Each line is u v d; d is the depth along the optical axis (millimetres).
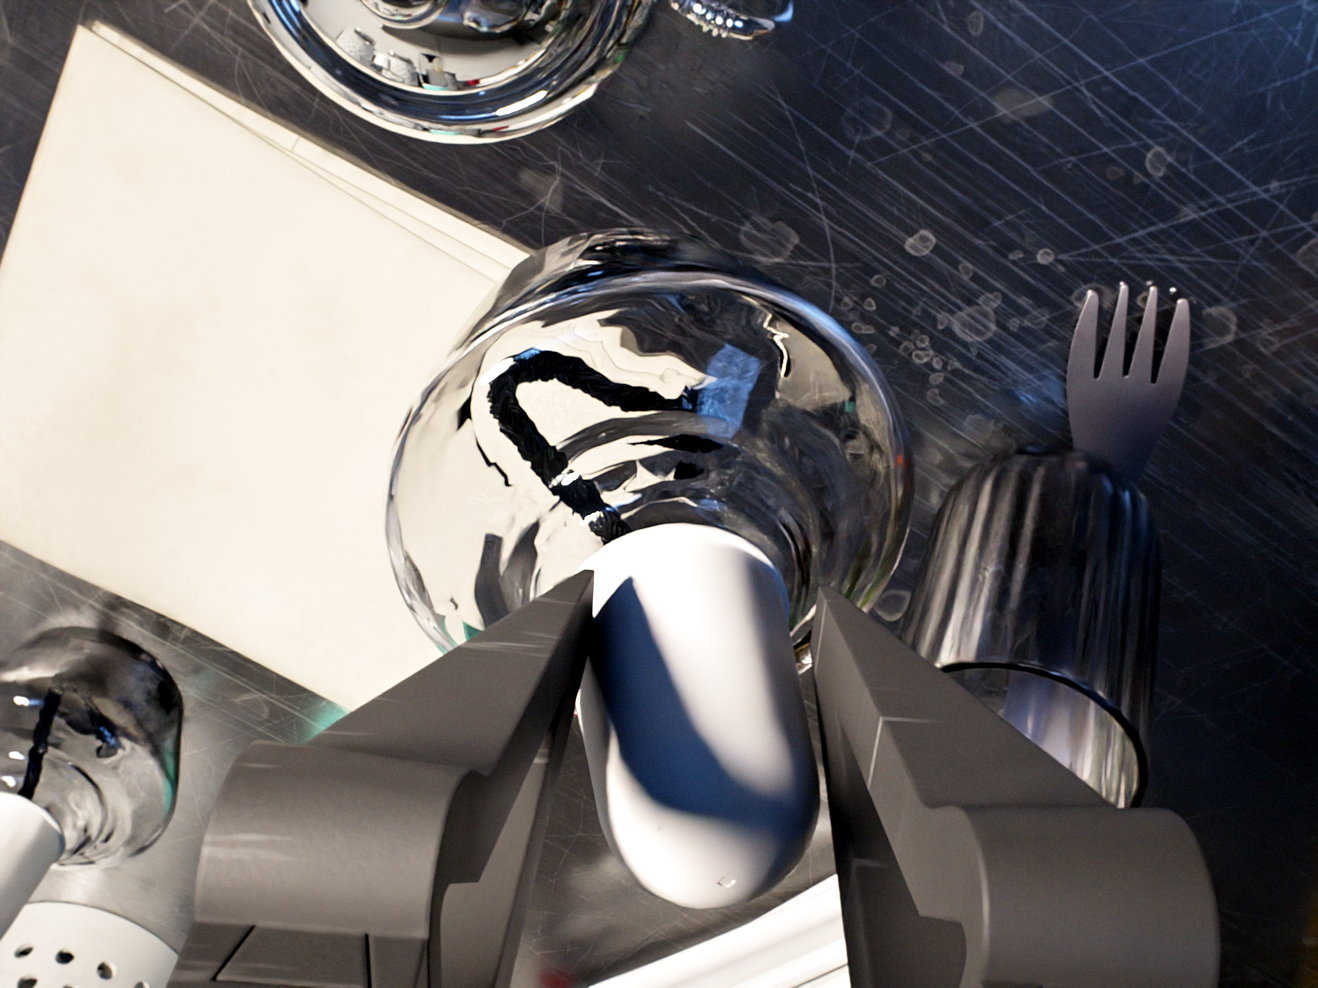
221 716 514
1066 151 365
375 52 276
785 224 384
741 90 364
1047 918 117
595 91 293
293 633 463
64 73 376
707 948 510
